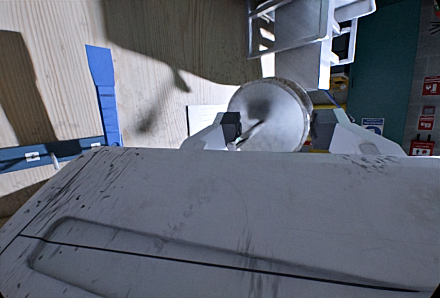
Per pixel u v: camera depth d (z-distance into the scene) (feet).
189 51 1.742
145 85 1.471
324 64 1.898
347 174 0.176
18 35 0.951
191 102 1.826
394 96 5.761
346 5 2.502
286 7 1.920
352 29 2.599
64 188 0.239
